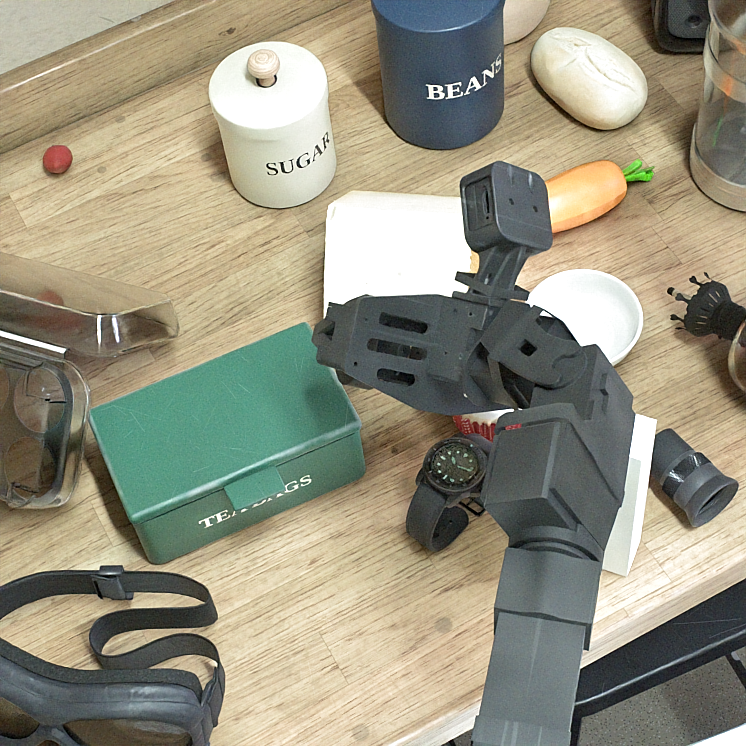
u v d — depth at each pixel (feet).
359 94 4.203
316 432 3.349
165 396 3.431
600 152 4.023
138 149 4.159
